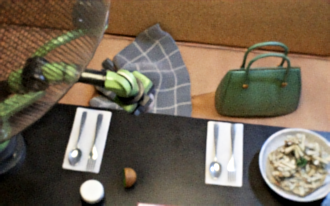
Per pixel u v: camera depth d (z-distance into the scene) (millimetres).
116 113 2075
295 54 2572
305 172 1942
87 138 2023
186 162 1994
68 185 1949
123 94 1589
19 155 1942
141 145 2020
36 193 1934
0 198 1924
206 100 2464
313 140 2010
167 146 2020
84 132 2033
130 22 2499
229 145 2022
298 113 2442
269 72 2273
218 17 2414
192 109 2443
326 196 1948
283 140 2017
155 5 2396
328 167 1977
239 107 2366
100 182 1956
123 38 2598
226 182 1959
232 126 2052
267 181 1914
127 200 1929
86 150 2003
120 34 2583
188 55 2561
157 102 2442
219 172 1971
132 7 2420
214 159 1996
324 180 1929
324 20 2360
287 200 1939
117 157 1998
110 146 2016
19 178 1957
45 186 1946
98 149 2006
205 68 2533
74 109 2079
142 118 2067
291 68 2277
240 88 2302
